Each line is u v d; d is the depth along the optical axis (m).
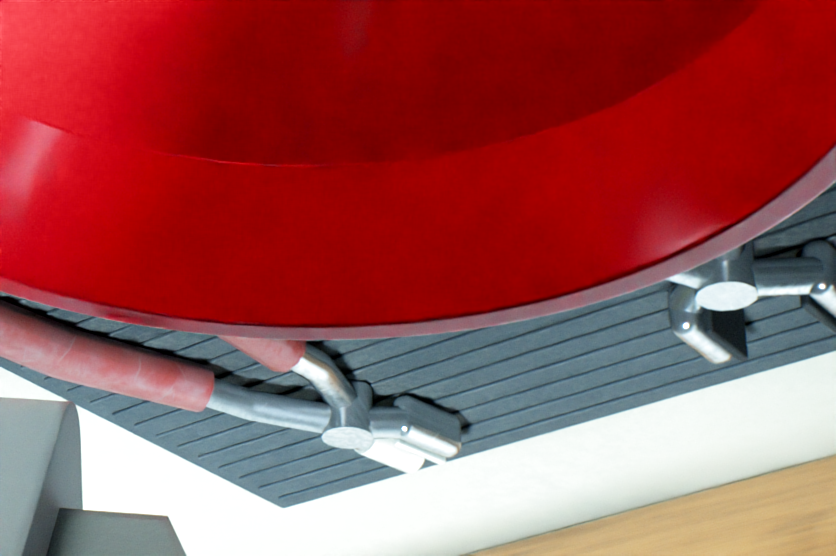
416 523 0.590
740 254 0.431
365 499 0.579
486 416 0.522
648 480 0.554
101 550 0.097
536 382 0.504
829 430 0.521
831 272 0.430
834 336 0.472
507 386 0.505
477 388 0.508
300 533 0.603
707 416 0.519
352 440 0.507
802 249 0.437
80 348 0.489
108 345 0.493
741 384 0.503
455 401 0.514
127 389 0.495
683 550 0.552
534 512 0.578
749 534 0.539
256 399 0.505
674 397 0.512
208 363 0.506
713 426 0.524
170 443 0.550
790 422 0.519
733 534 0.543
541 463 0.550
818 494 0.529
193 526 0.605
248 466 0.556
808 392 0.504
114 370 0.492
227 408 0.504
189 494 0.585
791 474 0.537
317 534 0.603
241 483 0.569
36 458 0.096
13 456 0.096
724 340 0.450
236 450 0.548
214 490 0.581
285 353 0.476
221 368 0.510
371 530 0.597
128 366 0.493
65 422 0.100
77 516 0.099
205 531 0.607
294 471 0.559
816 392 0.504
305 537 0.605
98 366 0.491
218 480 0.575
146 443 0.558
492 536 0.594
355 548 0.610
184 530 0.608
